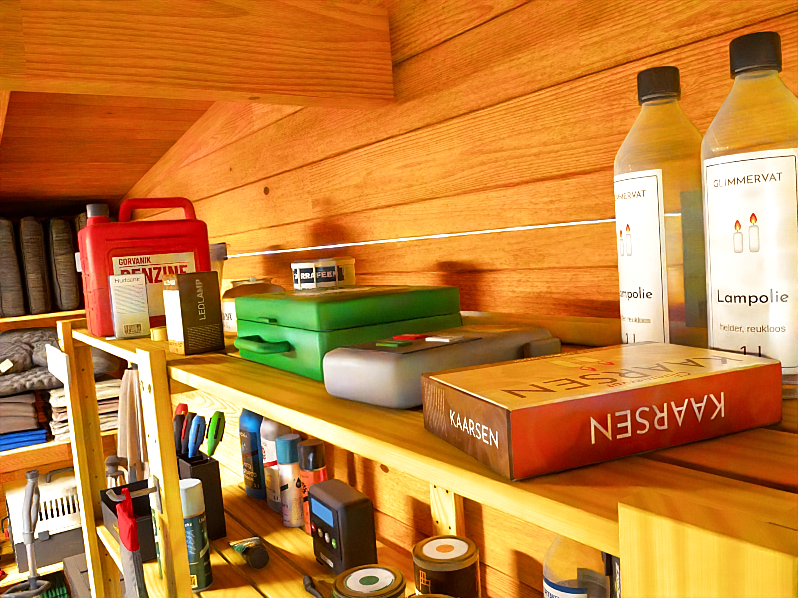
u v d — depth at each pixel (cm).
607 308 86.1
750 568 21.3
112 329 125.6
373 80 111.7
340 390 55.1
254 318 78.7
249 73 99.4
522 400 34.9
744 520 22.9
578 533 30.1
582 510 29.9
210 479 137.8
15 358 252.9
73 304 260.4
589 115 85.1
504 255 100.7
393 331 67.5
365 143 128.9
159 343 108.6
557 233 91.7
